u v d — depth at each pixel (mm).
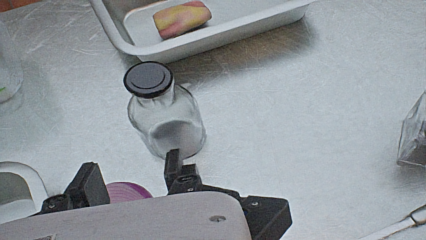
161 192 526
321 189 513
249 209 200
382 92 566
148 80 409
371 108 557
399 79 574
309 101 568
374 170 519
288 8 561
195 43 583
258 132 553
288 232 492
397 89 567
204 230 159
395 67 583
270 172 527
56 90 606
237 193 213
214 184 525
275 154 537
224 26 555
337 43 608
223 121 564
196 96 585
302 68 593
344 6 637
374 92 567
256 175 527
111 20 574
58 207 216
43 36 653
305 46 609
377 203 500
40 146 567
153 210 179
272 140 546
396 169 517
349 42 607
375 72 581
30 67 628
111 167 546
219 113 570
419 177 511
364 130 544
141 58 596
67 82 611
